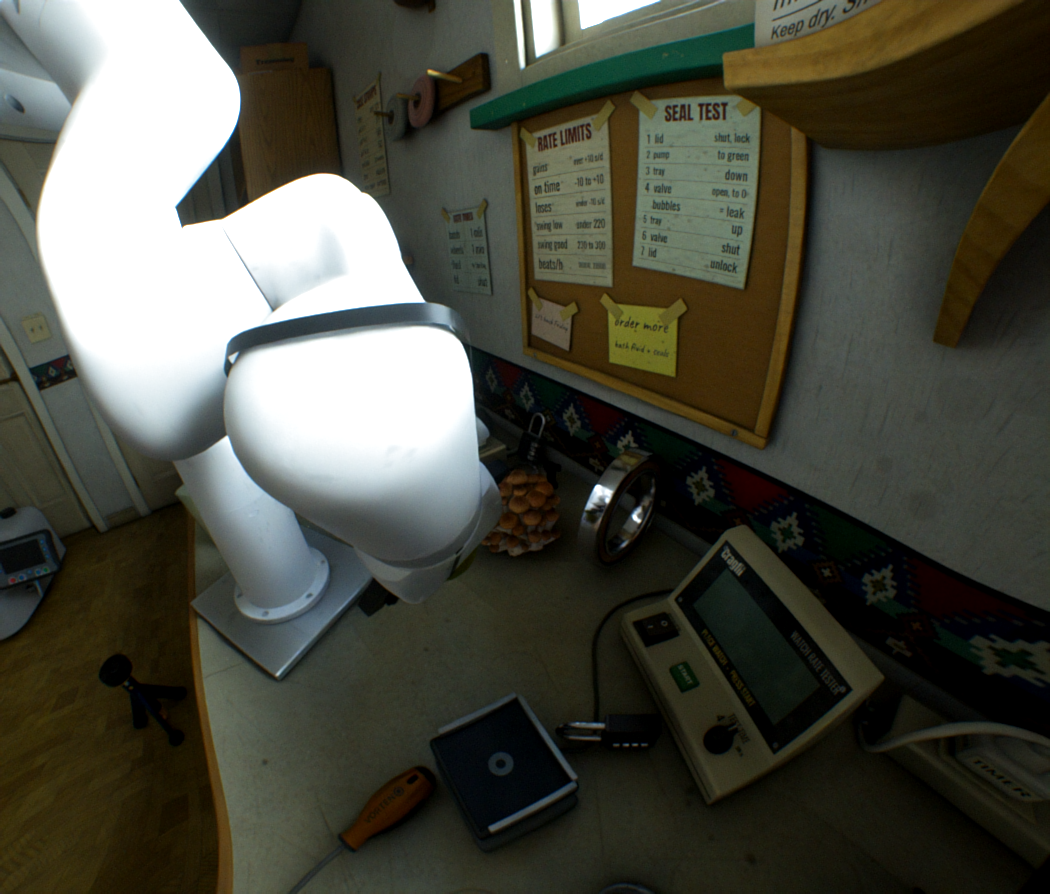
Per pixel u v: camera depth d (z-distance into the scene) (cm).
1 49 14.2
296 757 30.2
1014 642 21.2
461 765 25.3
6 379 138.9
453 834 24.8
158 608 144.9
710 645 33.3
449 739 27.1
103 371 10.9
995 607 21.5
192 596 47.2
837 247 26.6
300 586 45.0
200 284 12.0
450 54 56.8
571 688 36.3
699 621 35.4
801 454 35.3
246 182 103.1
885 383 26.6
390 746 31.9
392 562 18.9
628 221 42.5
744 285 34.0
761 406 36.2
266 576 41.4
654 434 51.0
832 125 17.4
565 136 44.6
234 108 17.8
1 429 147.3
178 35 13.3
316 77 99.8
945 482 23.3
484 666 39.2
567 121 43.6
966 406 20.9
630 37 31.9
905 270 22.3
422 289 95.2
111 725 95.2
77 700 101.0
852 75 10.9
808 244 28.7
